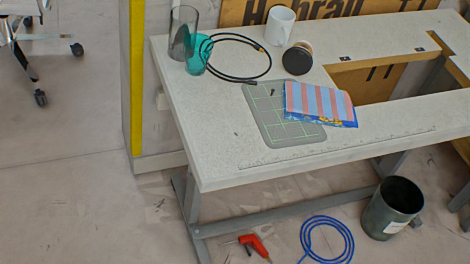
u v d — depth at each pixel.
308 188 2.022
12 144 1.993
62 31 2.541
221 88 1.276
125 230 1.786
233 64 1.349
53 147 2.009
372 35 1.535
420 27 1.606
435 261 1.845
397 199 1.895
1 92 2.188
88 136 2.073
